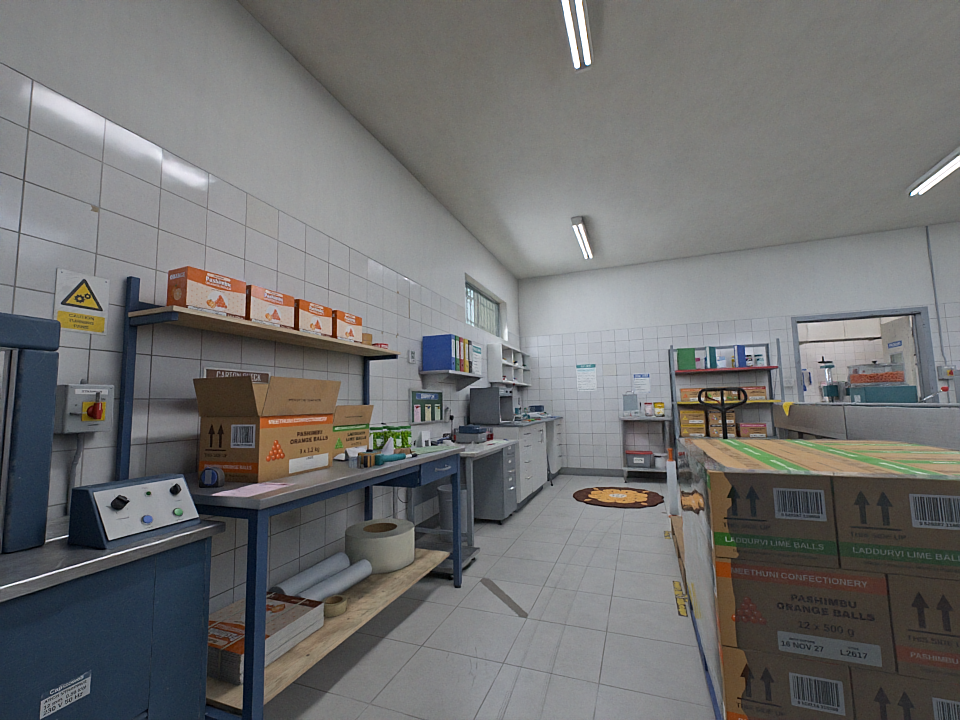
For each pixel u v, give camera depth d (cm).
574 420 645.9
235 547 194.8
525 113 298.6
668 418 552.8
